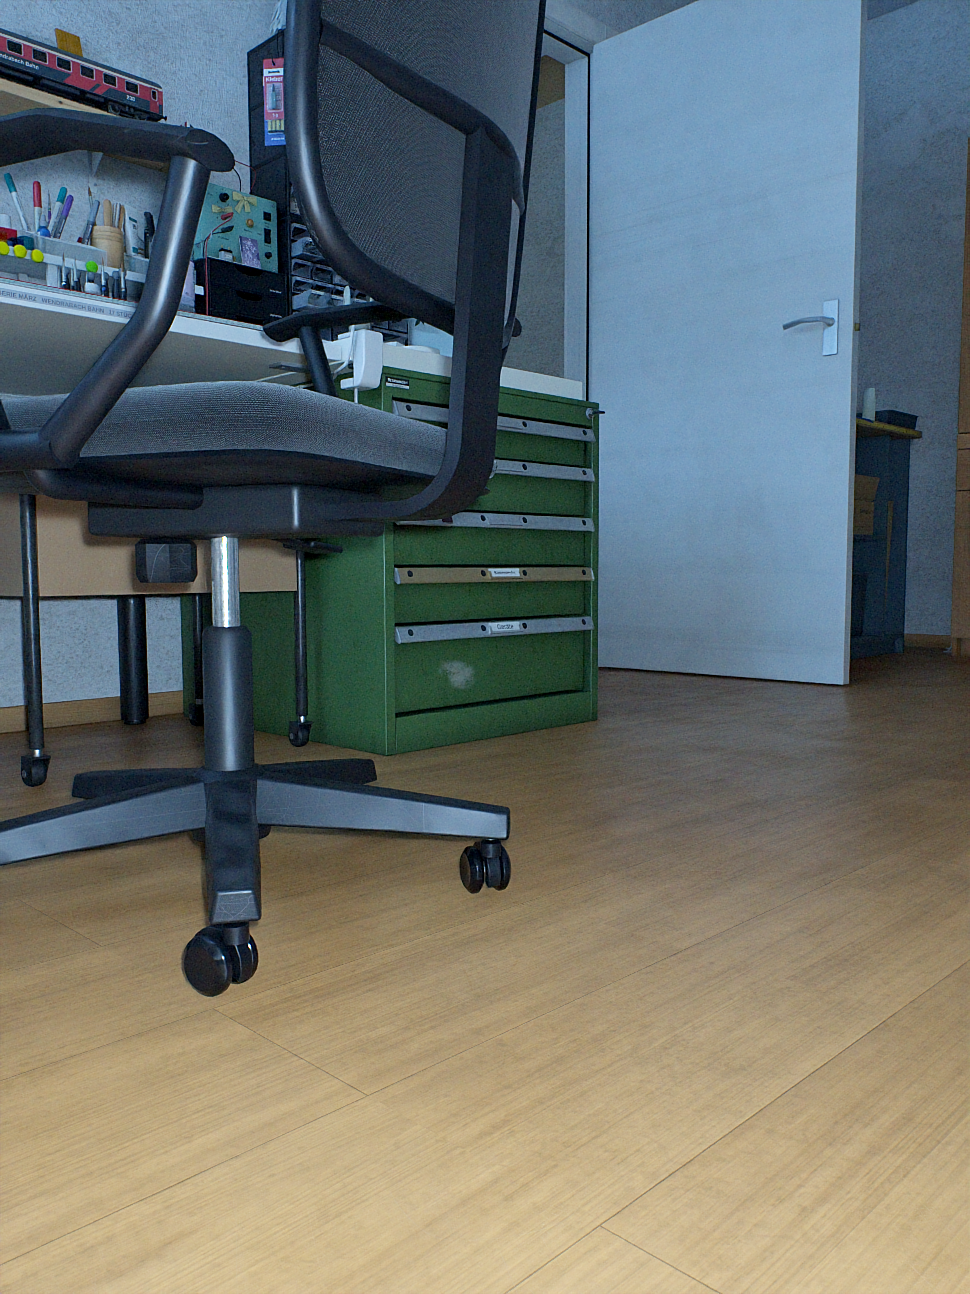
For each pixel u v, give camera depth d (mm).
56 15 2176
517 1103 668
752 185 3032
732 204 3079
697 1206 560
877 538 3897
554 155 3736
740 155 3051
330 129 780
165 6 2344
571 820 1413
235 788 1038
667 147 3214
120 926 1001
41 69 2006
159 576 1080
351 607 1943
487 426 972
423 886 1123
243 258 2351
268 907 1055
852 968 890
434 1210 557
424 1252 523
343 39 771
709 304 3152
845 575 2919
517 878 1151
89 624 2302
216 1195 571
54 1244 530
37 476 803
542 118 3764
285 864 1208
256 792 1075
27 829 977
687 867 1191
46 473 805
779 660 3072
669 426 3275
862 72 2816
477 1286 498
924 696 2742
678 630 3301
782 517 3036
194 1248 527
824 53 2863
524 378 2112
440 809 1067
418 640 1925
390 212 843
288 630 2091
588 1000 826
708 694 2799
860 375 4526
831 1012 803
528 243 3849
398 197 848
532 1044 750
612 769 1768
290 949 939
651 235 3274
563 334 3759
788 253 2971
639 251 3307
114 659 2348
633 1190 574
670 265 3234
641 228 3297
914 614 4427
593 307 3442
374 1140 625
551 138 3741
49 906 1060
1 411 807
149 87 2161
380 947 943
